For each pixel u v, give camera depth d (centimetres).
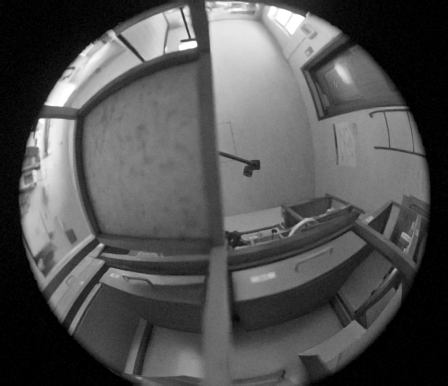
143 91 17.3
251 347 30.5
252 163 66.1
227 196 187.8
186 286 28.5
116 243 27.4
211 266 20.9
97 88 86.2
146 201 26.6
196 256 35.2
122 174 24.0
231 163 171.7
